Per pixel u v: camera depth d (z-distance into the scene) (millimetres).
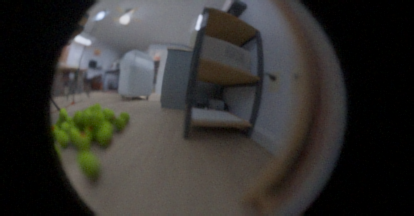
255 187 78
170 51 783
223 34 460
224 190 129
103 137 141
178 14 1224
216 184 148
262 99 389
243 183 142
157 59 3594
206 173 185
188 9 1054
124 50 2725
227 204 89
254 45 406
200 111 500
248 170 188
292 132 55
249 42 451
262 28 279
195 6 948
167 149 263
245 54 408
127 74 892
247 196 81
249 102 502
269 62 315
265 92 367
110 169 94
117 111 487
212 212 73
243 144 353
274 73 291
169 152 250
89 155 51
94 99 636
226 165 219
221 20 315
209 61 304
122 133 264
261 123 381
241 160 240
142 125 393
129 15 672
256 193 68
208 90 948
